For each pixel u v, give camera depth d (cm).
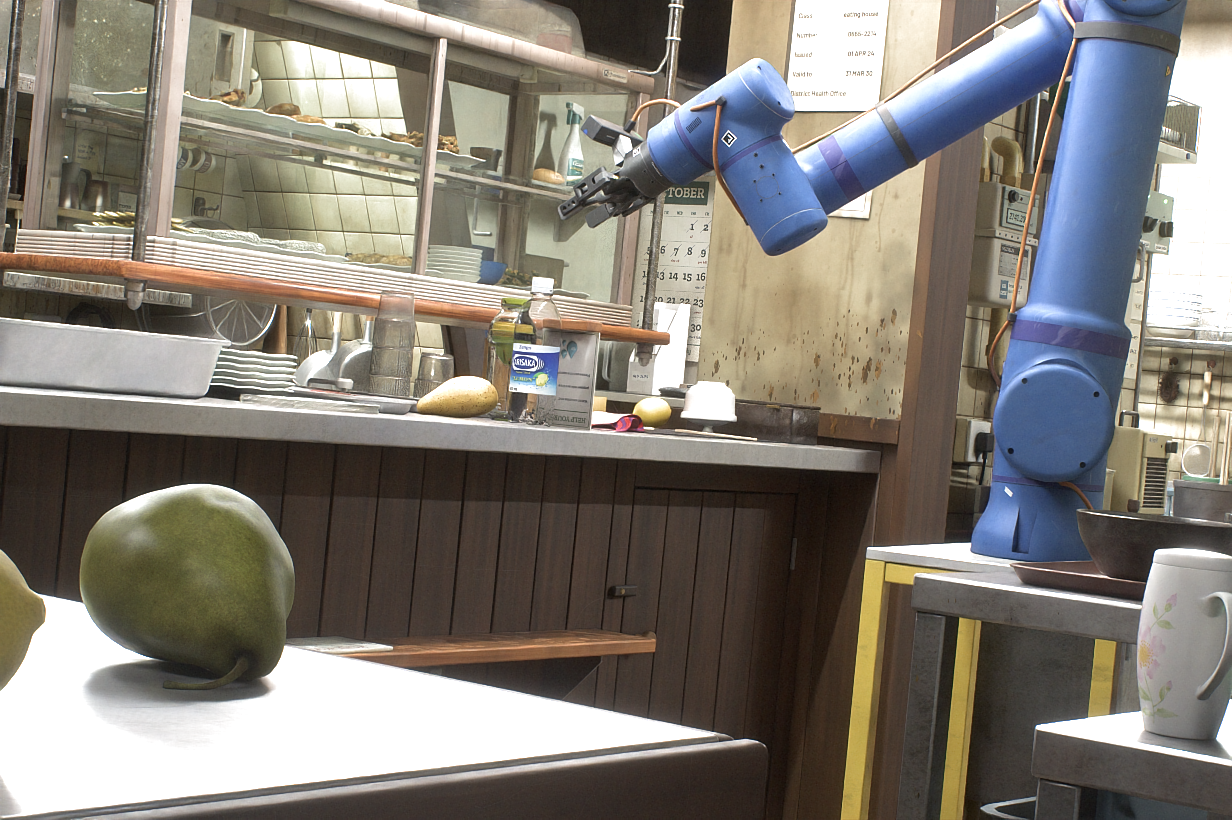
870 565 309.4
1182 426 684.5
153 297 545.7
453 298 373.1
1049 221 301.0
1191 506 273.7
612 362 728.1
